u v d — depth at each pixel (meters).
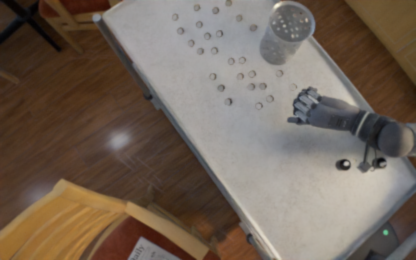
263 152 0.686
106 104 1.562
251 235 1.261
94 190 1.471
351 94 0.720
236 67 0.727
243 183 0.670
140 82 1.184
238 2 0.764
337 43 1.671
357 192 0.673
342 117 0.548
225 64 0.728
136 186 1.481
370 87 1.623
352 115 0.542
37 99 1.558
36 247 0.631
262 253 0.976
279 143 0.691
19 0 1.684
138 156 1.511
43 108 1.549
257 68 0.728
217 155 0.681
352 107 0.544
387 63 1.658
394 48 1.542
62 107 1.553
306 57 0.737
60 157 1.499
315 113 0.569
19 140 1.510
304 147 0.691
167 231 0.817
